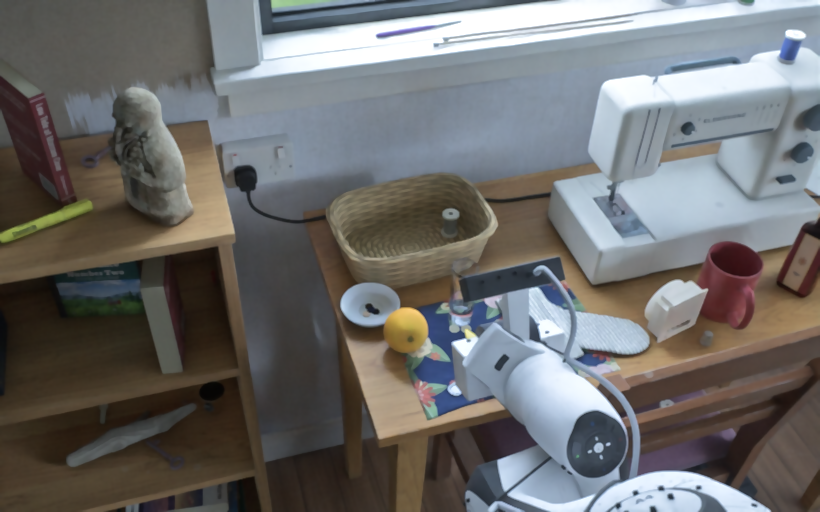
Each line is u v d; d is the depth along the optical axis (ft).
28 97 3.351
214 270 4.804
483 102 4.777
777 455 6.582
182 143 4.124
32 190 3.831
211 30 3.962
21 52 3.823
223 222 3.706
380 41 4.361
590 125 5.132
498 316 4.240
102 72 3.999
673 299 4.009
